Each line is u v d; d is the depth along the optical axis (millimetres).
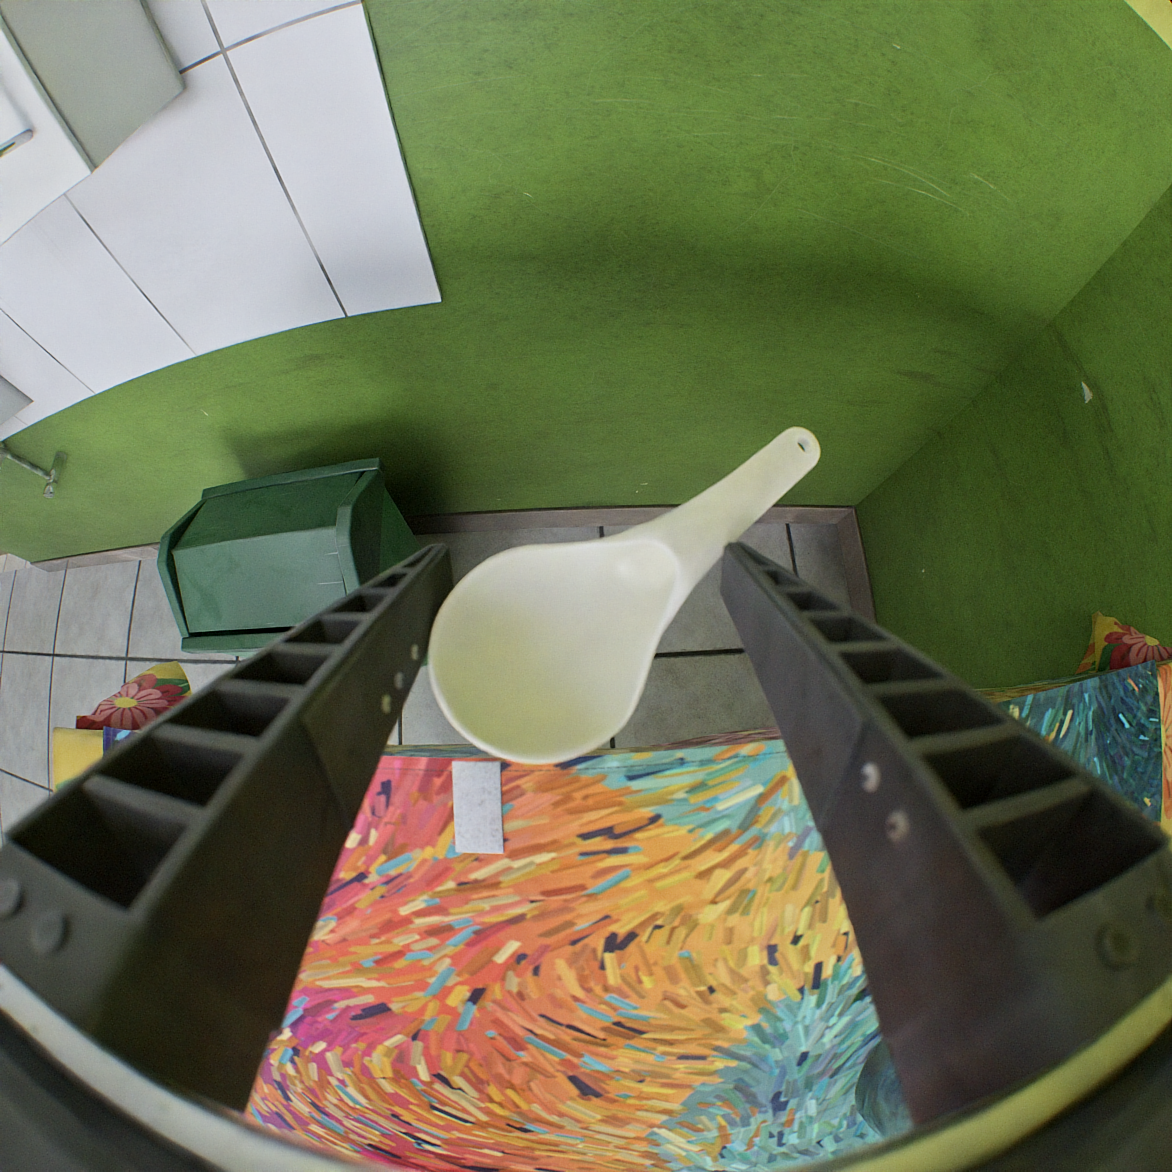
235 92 166
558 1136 130
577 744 106
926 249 324
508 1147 127
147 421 512
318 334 443
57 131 75
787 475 131
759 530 1001
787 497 894
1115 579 328
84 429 482
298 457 677
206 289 336
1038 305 342
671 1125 131
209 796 52
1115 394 290
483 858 166
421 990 151
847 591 967
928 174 245
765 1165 119
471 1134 129
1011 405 465
